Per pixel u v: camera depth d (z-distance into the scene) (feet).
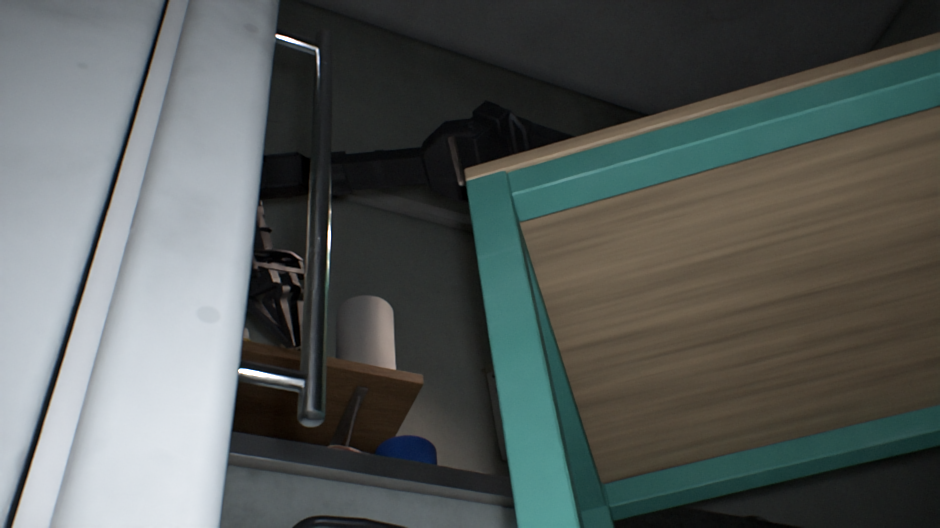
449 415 6.337
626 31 10.356
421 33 10.109
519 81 10.401
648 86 10.849
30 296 1.143
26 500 1.002
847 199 2.636
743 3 10.291
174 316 1.207
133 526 0.984
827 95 2.319
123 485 1.012
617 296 2.793
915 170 2.592
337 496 3.277
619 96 10.895
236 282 1.300
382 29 9.994
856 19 10.575
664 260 2.716
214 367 1.174
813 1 10.369
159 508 1.009
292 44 2.105
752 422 3.264
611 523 3.279
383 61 9.506
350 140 8.251
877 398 3.245
